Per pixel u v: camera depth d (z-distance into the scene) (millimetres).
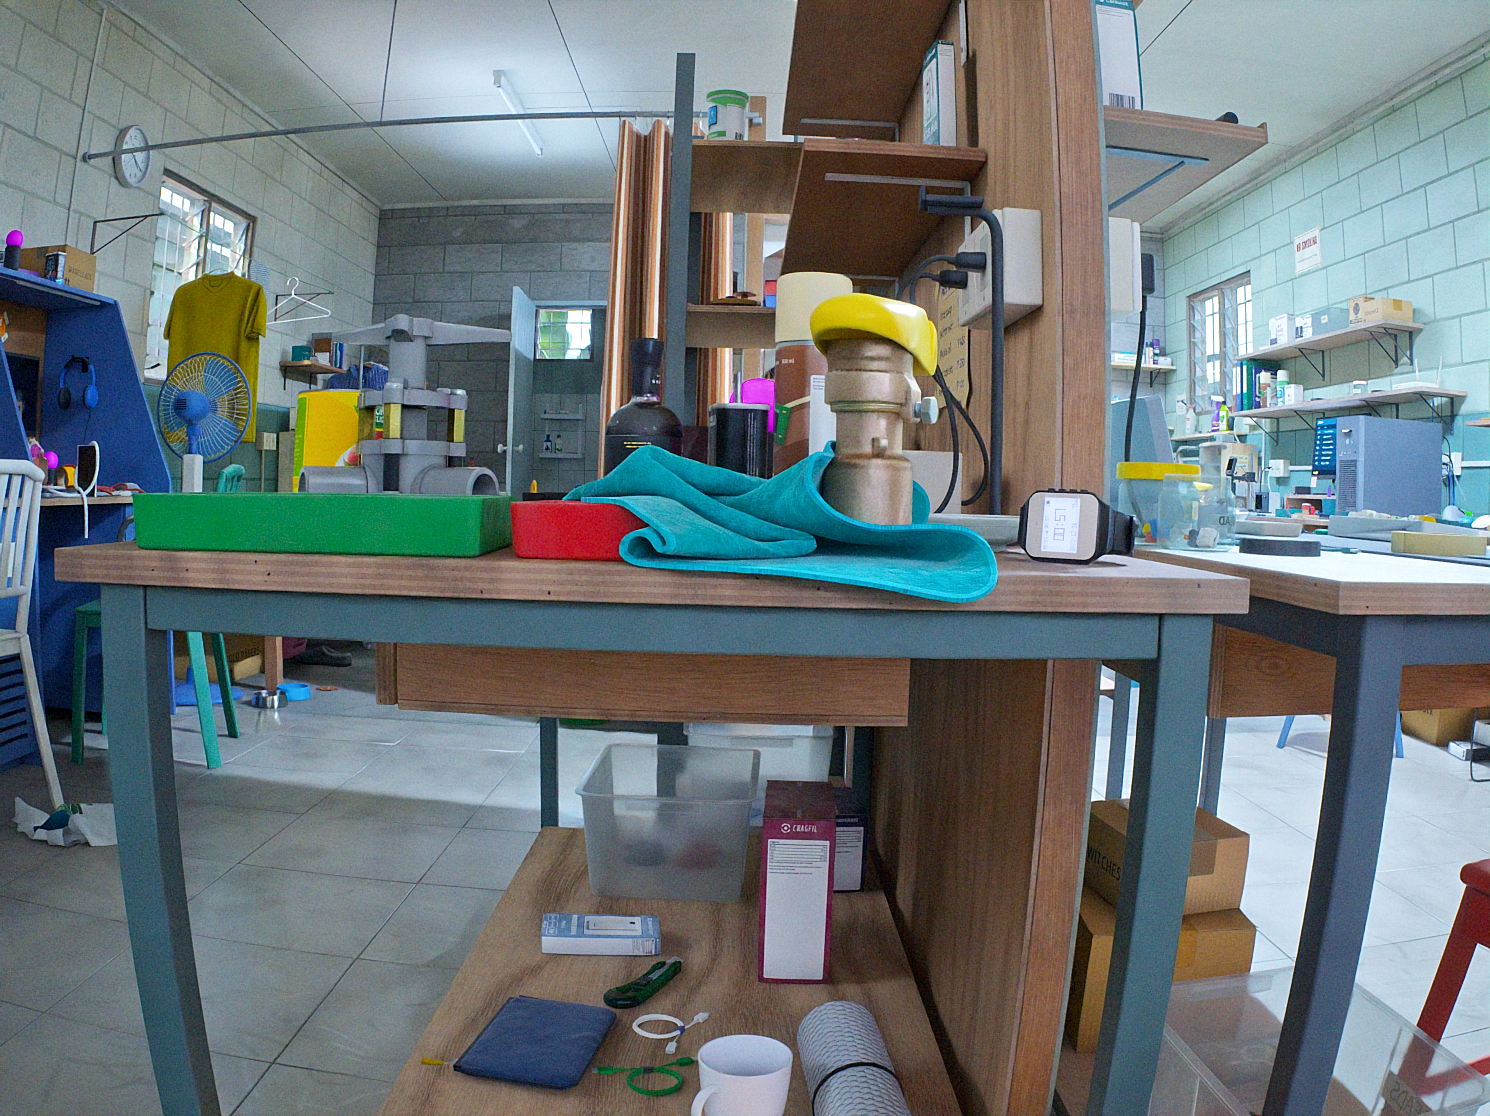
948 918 1319
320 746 3271
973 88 1256
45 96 3245
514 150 6216
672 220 2064
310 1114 1239
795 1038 1231
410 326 724
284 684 4031
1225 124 967
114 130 3793
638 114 3594
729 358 3624
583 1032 1183
